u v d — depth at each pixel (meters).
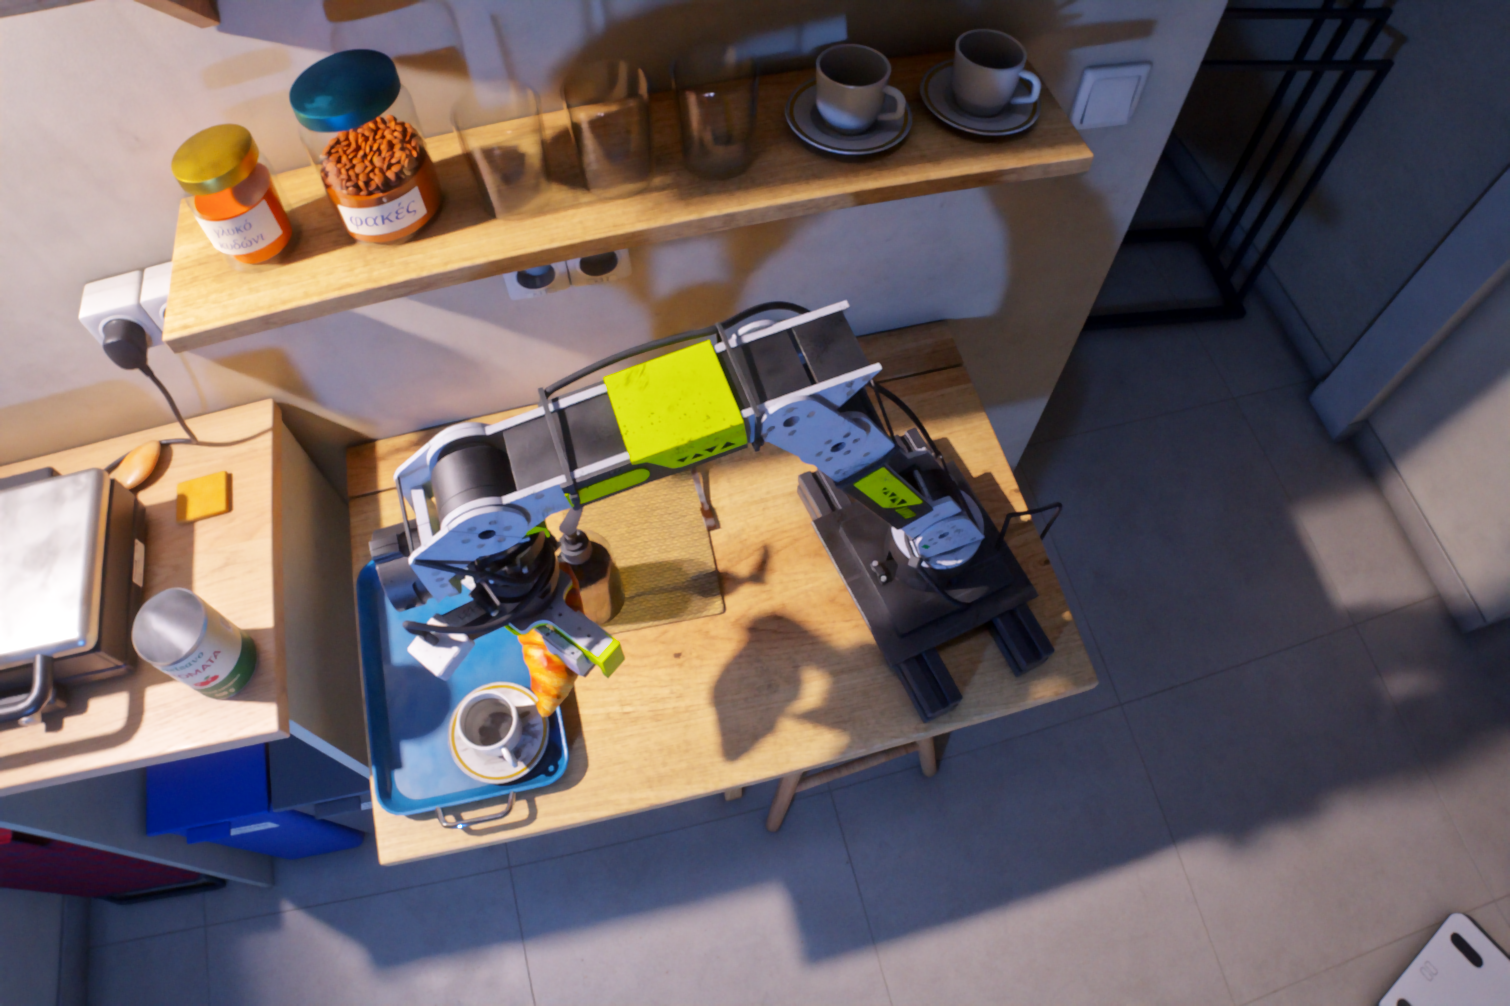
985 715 0.973
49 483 0.838
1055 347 1.354
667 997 1.494
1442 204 1.626
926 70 0.816
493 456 0.589
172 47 0.634
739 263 1.032
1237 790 1.647
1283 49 1.928
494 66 0.735
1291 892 1.552
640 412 0.590
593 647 0.702
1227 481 1.966
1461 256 1.555
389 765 0.941
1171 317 2.149
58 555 0.800
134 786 1.217
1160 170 2.438
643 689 0.988
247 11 0.629
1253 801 1.635
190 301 0.691
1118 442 2.013
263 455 0.973
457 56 0.717
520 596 0.685
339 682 1.035
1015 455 1.641
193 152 0.632
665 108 0.788
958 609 0.970
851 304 1.147
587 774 0.945
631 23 0.733
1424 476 1.825
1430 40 1.560
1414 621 1.802
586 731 0.966
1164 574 1.862
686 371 0.600
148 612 0.780
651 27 0.742
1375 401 1.882
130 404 0.952
